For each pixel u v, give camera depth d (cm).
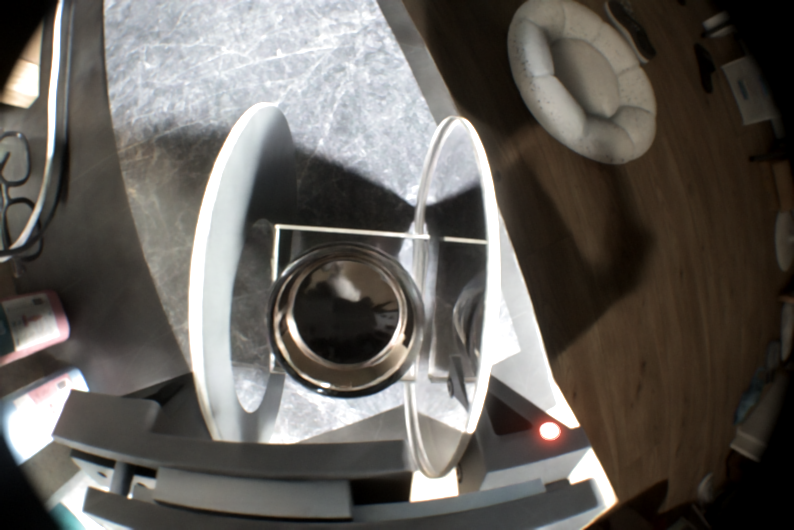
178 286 21.5
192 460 6.0
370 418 23.2
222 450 6.3
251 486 5.9
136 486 5.8
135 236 21.3
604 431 114.8
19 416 12.7
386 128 22.0
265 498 5.7
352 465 6.3
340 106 21.7
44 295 18.9
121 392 21.7
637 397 115.3
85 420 6.1
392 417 23.3
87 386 21.4
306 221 22.0
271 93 21.3
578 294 110.3
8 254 14.4
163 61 20.4
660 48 108.8
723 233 115.7
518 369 23.8
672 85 110.0
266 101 21.3
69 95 19.9
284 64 21.3
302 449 6.5
